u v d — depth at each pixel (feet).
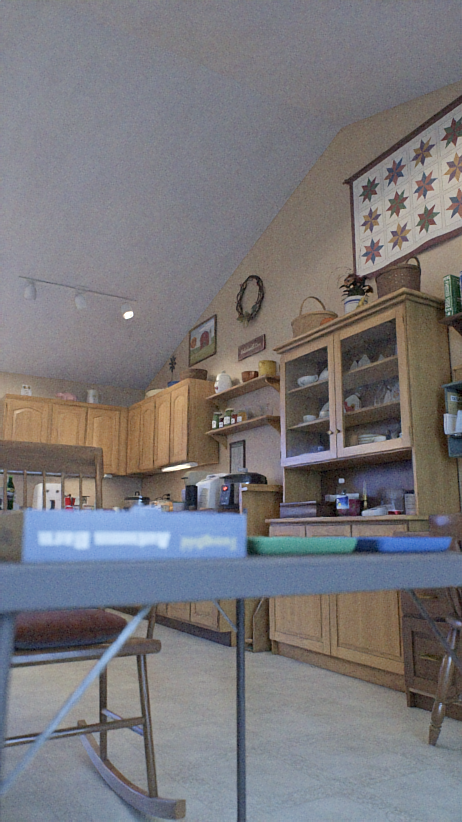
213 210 16.121
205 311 19.816
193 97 13.165
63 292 18.019
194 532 2.216
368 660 9.927
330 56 11.352
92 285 17.952
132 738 7.280
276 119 13.980
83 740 6.682
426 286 11.594
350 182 13.821
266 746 7.028
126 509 20.669
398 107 12.805
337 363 11.879
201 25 11.043
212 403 18.184
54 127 13.264
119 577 2.000
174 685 9.817
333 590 2.440
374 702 8.882
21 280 17.196
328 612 10.901
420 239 11.759
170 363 21.756
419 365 10.422
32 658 4.837
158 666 11.207
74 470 7.213
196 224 16.467
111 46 11.929
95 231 16.107
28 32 11.455
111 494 22.358
